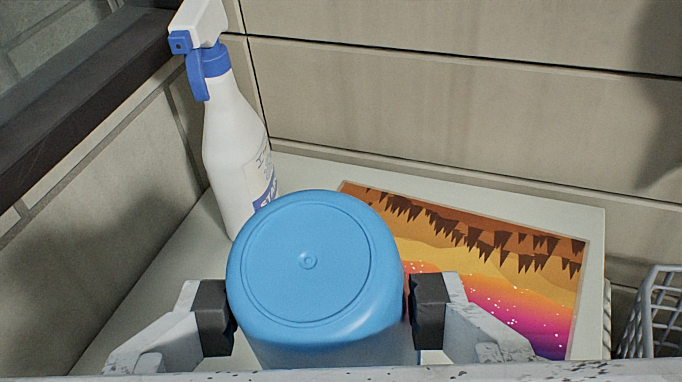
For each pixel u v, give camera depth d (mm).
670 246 619
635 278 671
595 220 571
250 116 520
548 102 550
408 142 651
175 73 575
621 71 513
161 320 146
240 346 500
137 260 572
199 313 150
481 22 517
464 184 629
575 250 544
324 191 159
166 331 142
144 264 585
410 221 592
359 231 150
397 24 550
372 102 629
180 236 609
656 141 538
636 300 558
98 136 487
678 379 111
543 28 500
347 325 138
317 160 684
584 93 530
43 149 428
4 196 403
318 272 146
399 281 149
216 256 583
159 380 116
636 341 527
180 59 579
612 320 739
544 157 597
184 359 150
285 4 580
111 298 544
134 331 523
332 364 147
